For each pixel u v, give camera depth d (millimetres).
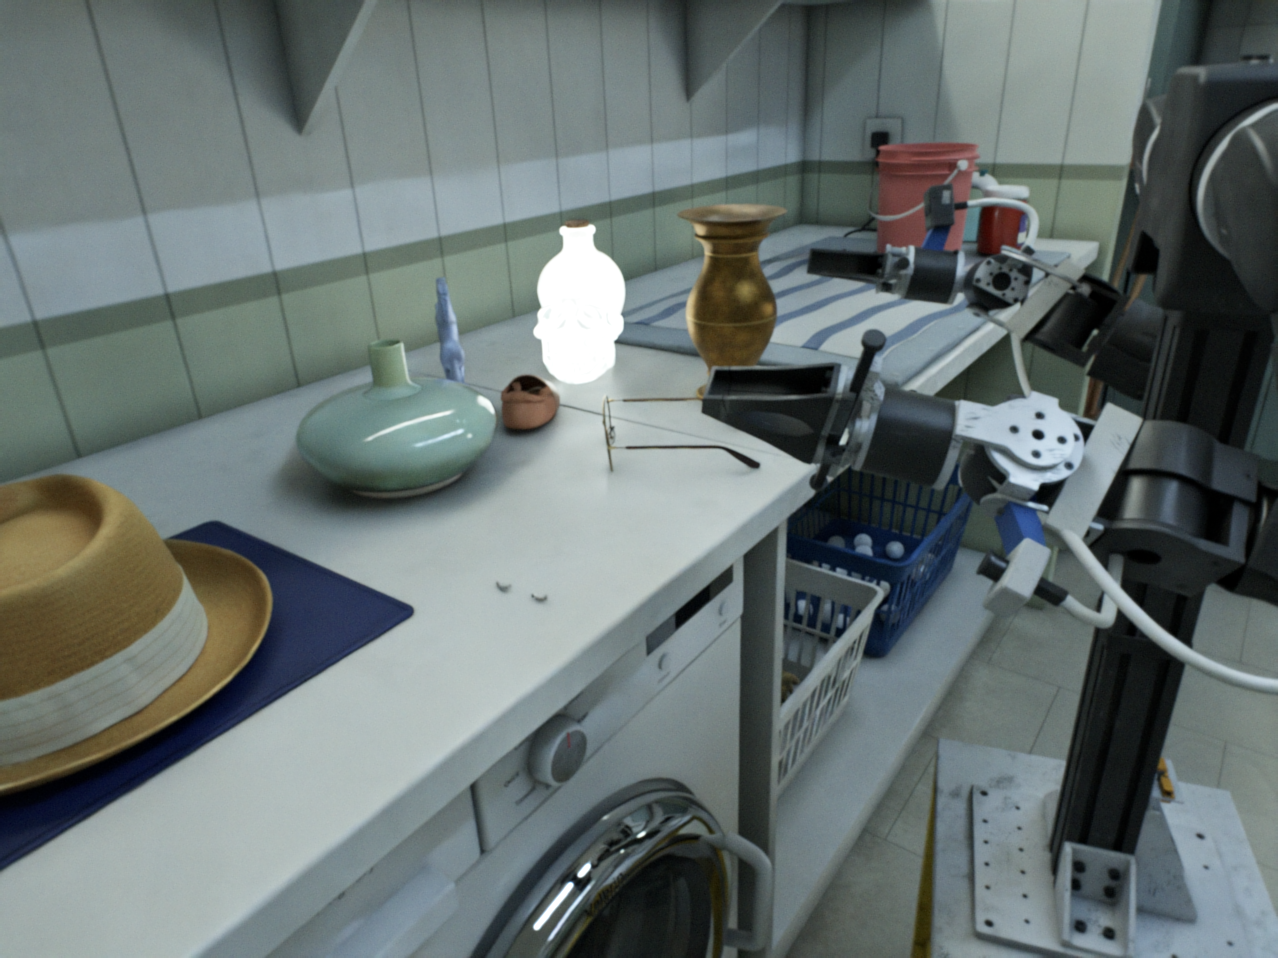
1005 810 976
